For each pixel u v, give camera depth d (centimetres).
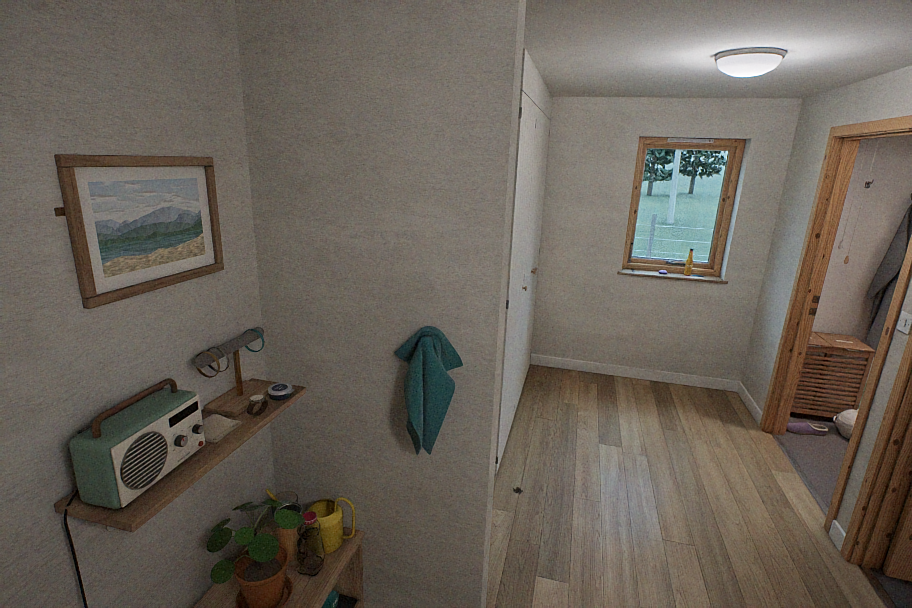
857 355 352.4
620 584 220.9
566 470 301.1
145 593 119.7
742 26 179.3
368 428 153.6
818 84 292.2
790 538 252.4
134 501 96.7
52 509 95.3
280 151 135.9
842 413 351.9
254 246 145.9
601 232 410.3
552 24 186.1
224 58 126.3
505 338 267.9
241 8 127.8
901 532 222.9
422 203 129.6
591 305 428.9
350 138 129.8
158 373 116.5
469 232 128.5
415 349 139.6
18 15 81.1
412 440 142.0
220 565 120.9
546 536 247.5
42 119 86.2
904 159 345.4
